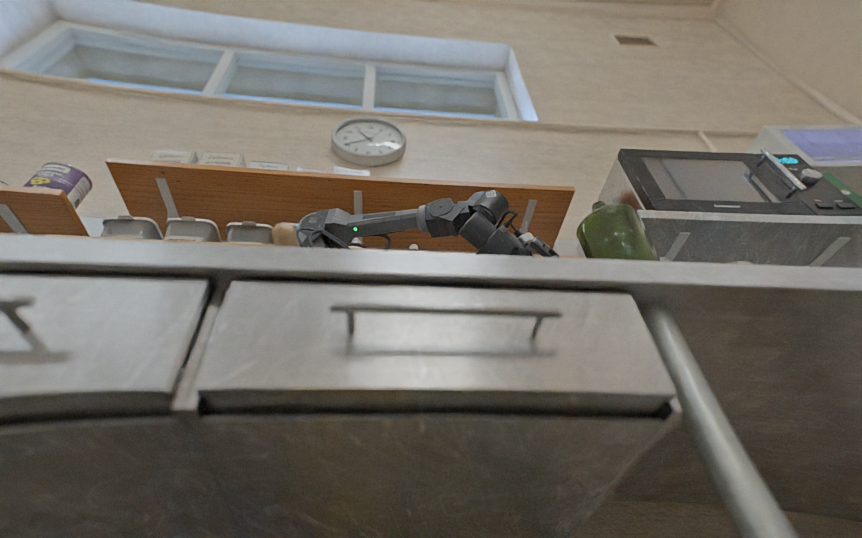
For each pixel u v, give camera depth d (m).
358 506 0.673
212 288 0.576
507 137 2.216
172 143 1.915
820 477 1.026
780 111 2.609
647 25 3.371
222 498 0.625
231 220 1.509
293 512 0.674
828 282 0.636
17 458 0.510
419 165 1.994
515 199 1.501
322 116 2.178
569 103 2.501
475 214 0.928
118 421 0.485
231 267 0.555
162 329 0.506
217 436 0.514
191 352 0.531
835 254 1.275
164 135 1.946
